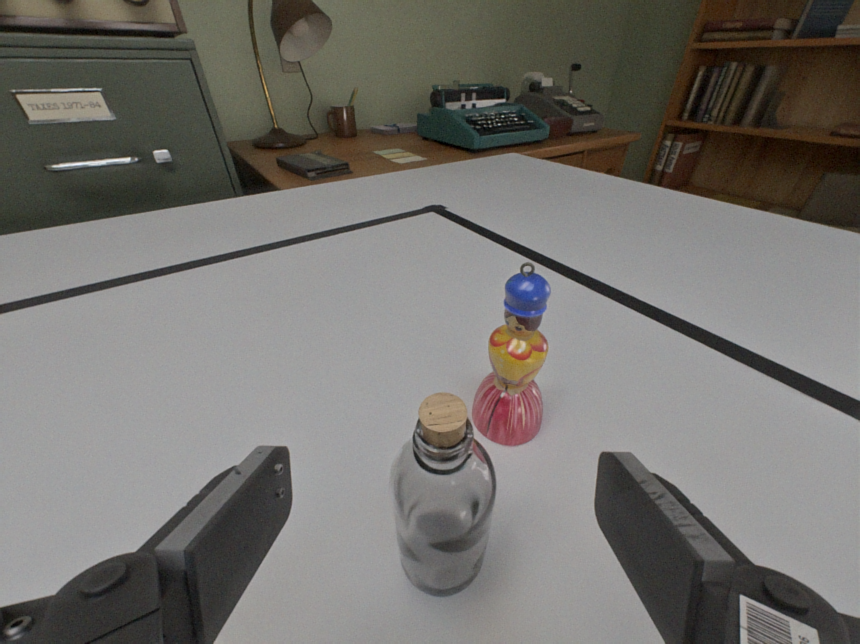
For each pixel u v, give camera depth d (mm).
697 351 286
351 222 514
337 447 214
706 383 258
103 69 519
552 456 209
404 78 1421
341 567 163
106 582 52
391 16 1291
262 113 1208
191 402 242
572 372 266
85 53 505
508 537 174
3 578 160
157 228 494
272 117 1078
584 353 284
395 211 553
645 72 1976
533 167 787
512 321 178
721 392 251
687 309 335
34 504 186
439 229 494
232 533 72
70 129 528
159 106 570
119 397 246
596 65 1980
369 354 282
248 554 78
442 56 1466
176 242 456
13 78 478
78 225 502
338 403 242
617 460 89
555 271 394
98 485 195
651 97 1993
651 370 268
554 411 236
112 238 466
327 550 169
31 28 505
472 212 550
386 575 161
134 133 569
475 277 384
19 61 474
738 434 222
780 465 205
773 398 246
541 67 1774
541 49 1724
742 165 1752
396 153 1016
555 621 148
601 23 1859
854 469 203
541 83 1357
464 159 962
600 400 244
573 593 156
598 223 513
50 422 229
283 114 1244
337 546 170
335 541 172
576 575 161
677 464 206
